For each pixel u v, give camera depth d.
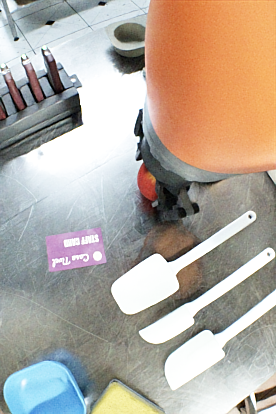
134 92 0.562
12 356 0.370
